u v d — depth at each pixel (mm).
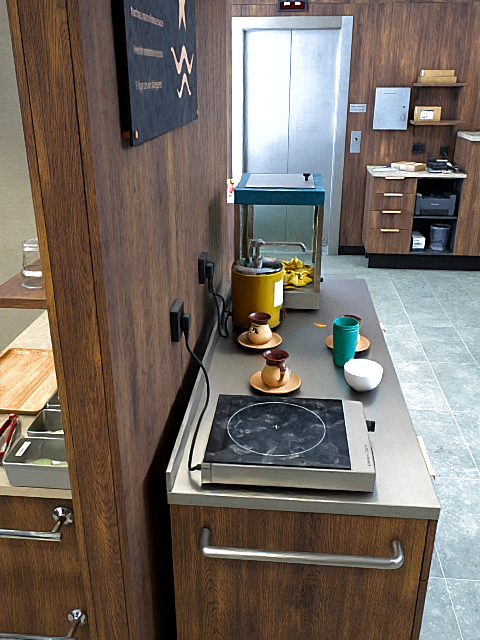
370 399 1594
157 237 1312
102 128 913
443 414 3232
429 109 5308
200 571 1323
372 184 5344
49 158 877
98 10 877
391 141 5644
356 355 1845
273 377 1615
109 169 954
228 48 5464
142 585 1280
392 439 1419
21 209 2658
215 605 1358
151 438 1319
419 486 1256
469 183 5246
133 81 1004
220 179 2404
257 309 1978
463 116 5505
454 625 1992
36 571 1361
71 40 814
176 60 1354
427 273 5535
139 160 1137
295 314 2162
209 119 2042
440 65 5361
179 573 1330
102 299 957
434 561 2255
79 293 956
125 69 971
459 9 5181
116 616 1224
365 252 6002
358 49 5371
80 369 1009
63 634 1431
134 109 1016
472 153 5150
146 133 1104
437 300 4872
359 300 2296
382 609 1317
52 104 847
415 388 3501
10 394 1608
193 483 1266
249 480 1241
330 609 1331
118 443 1061
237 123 5694
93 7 855
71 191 893
